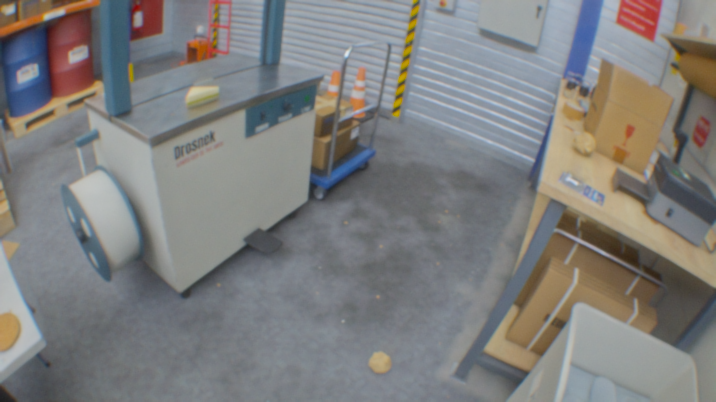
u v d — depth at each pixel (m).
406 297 1.705
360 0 2.968
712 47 0.719
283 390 1.247
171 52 4.694
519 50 2.548
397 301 1.679
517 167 3.016
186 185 1.220
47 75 2.622
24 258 1.428
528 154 2.909
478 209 2.389
